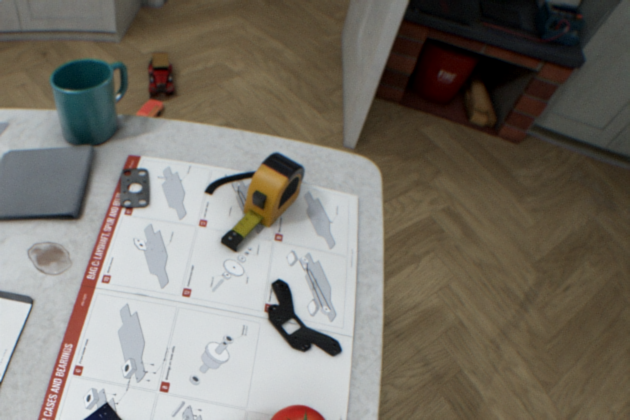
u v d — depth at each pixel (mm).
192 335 514
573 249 1493
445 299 1395
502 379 1313
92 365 503
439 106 1701
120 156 600
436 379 1309
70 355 506
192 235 554
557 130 1583
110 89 537
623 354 1354
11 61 1777
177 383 497
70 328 516
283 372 502
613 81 1357
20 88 1704
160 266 540
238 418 486
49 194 564
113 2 1592
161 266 540
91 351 508
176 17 1888
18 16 1686
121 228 557
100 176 588
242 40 1821
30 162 584
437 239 1470
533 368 1327
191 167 589
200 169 588
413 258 1440
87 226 562
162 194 574
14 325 516
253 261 543
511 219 1520
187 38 1820
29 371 503
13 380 500
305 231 558
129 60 1757
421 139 1634
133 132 615
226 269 539
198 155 601
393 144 1614
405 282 1410
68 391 494
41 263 545
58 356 506
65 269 542
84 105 536
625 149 1551
